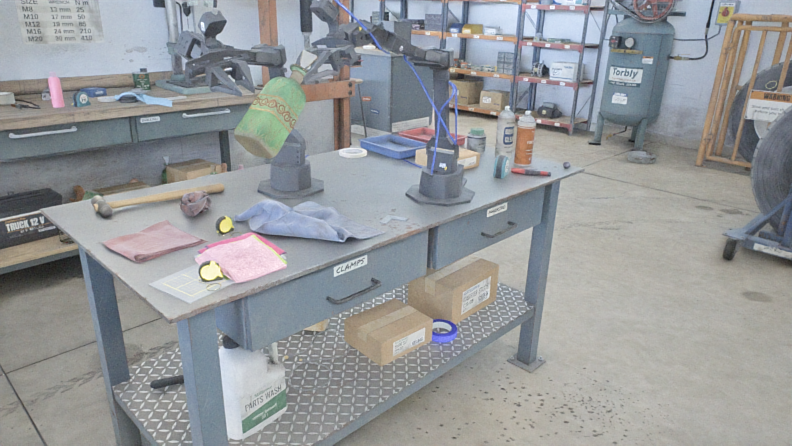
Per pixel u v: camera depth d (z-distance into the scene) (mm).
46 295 2847
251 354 1488
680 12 5777
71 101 2943
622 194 4657
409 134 2501
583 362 2423
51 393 2147
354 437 1970
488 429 2024
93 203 1553
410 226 1510
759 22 5589
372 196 1737
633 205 4400
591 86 6956
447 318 2096
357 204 1665
